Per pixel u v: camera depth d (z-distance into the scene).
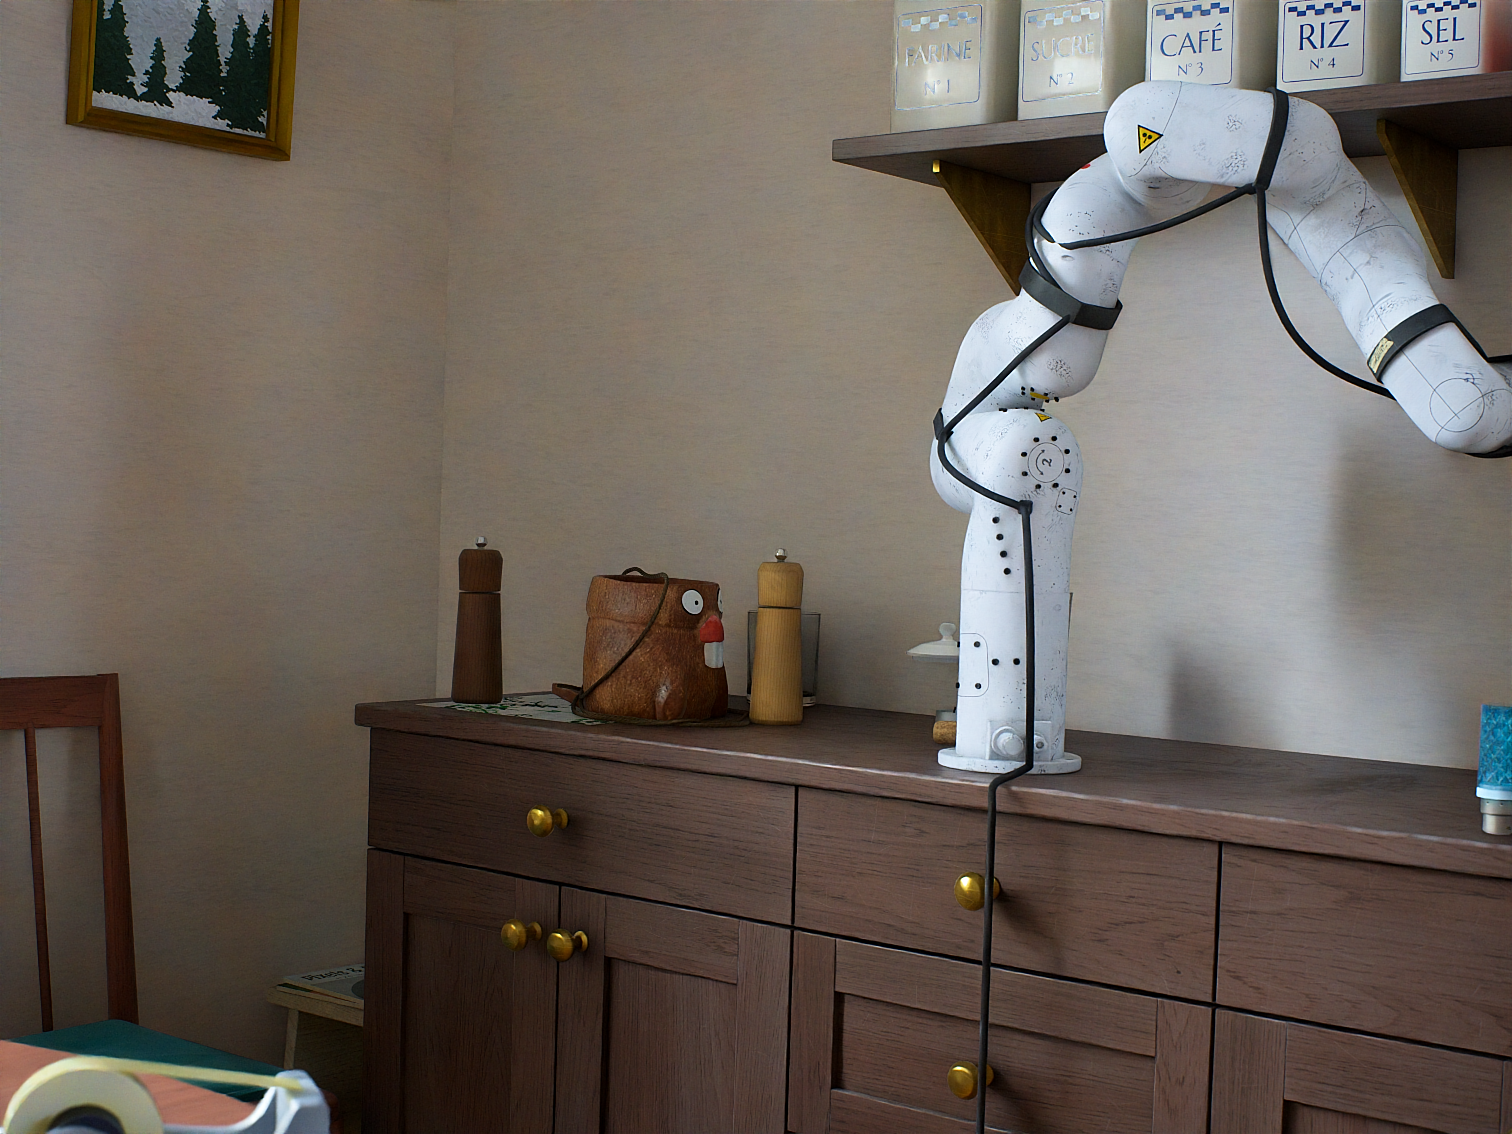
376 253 2.740
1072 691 2.232
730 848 1.937
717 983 1.957
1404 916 1.535
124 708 2.469
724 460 2.533
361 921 2.765
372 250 2.734
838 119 2.426
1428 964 1.523
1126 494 2.191
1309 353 1.737
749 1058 1.923
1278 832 1.585
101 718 2.381
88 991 2.444
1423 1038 1.525
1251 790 1.745
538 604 2.729
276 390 2.624
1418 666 1.994
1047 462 1.808
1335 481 2.047
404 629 2.804
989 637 1.826
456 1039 2.179
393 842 2.228
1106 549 2.206
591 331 2.671
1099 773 1.832
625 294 2.634
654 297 2.604
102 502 2.435
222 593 2.572
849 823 1.852
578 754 2.042
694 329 2.563
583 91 2.680
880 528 2.389
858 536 2.408
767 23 2.492
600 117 2.662
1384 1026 1.544
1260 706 2.096
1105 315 1.830
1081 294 1.829
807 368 2.454
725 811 1.941
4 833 2.352
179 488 2.517
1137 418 2.183
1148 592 2.175
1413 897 1.530
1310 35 1.919
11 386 2.337
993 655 1.824
